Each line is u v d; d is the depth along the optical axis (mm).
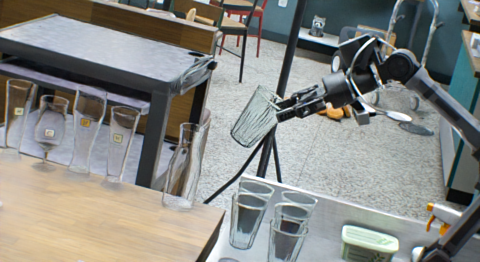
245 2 8699
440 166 6546
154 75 3057
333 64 8629
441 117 7287
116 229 2169
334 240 2381
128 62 3149
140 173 3087
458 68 7014
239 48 8917
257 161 5790
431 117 7899
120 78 3027
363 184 5802
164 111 3015
